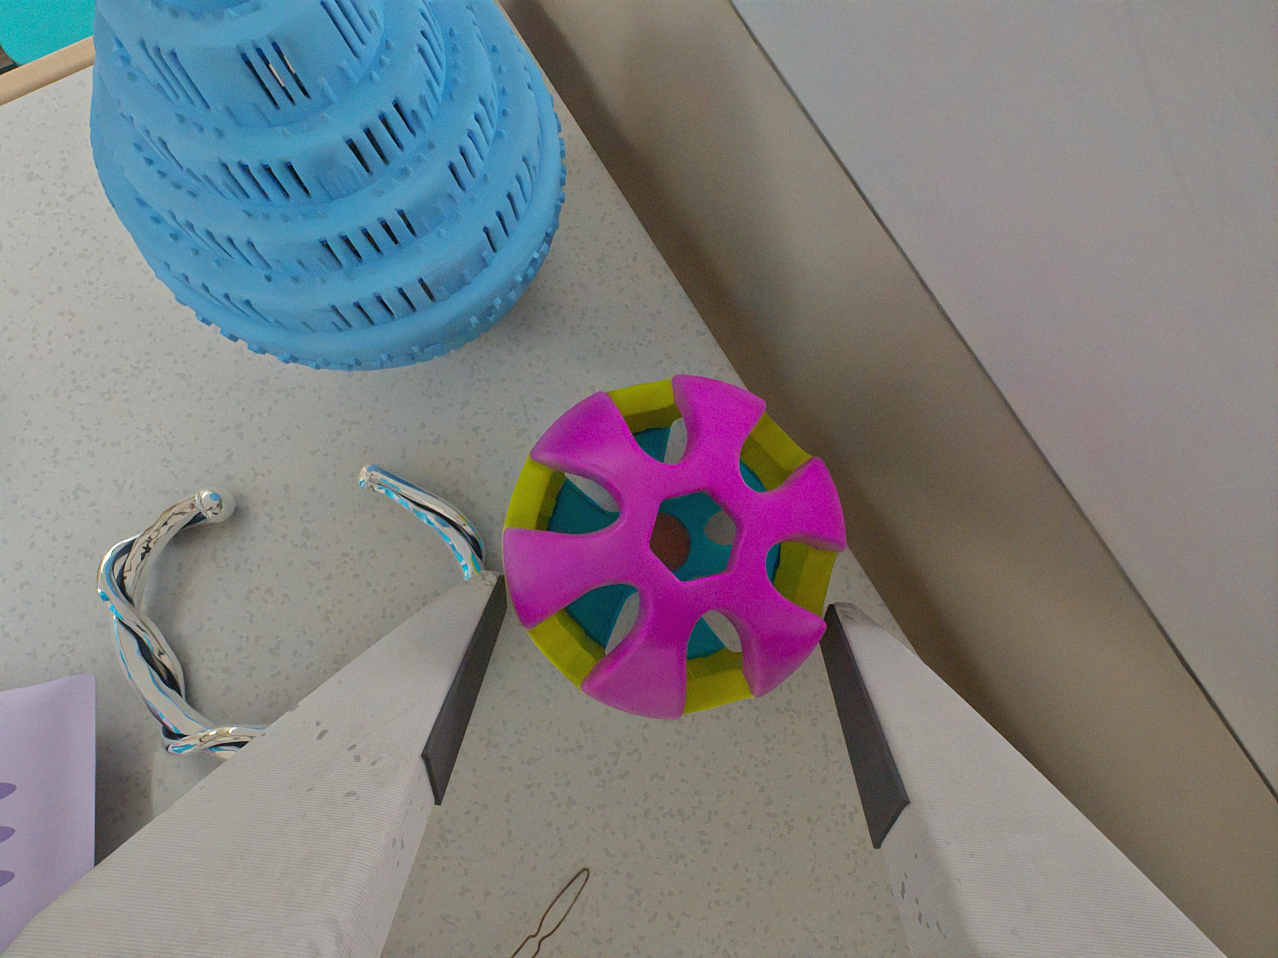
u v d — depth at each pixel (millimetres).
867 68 85
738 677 126
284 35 84
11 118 186
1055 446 106
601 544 99
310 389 179
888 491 176
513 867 163
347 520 174
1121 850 166
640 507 98
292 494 174
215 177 96
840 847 169
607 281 189
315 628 169
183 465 174
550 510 146
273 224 101
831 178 125
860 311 141
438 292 117
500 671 170
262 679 166
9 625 165
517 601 116
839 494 209
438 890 161
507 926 161
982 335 107
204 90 87
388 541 174
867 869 168
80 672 164
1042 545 128
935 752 96
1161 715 123
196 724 155
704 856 166
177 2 82
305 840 77
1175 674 113
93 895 70
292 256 104
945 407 132
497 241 119
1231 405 57
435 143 105
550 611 107
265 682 166
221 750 153
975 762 95
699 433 104
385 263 111
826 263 143
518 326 185
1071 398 88
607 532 99
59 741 149
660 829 167
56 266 180
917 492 162
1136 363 67
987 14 56
